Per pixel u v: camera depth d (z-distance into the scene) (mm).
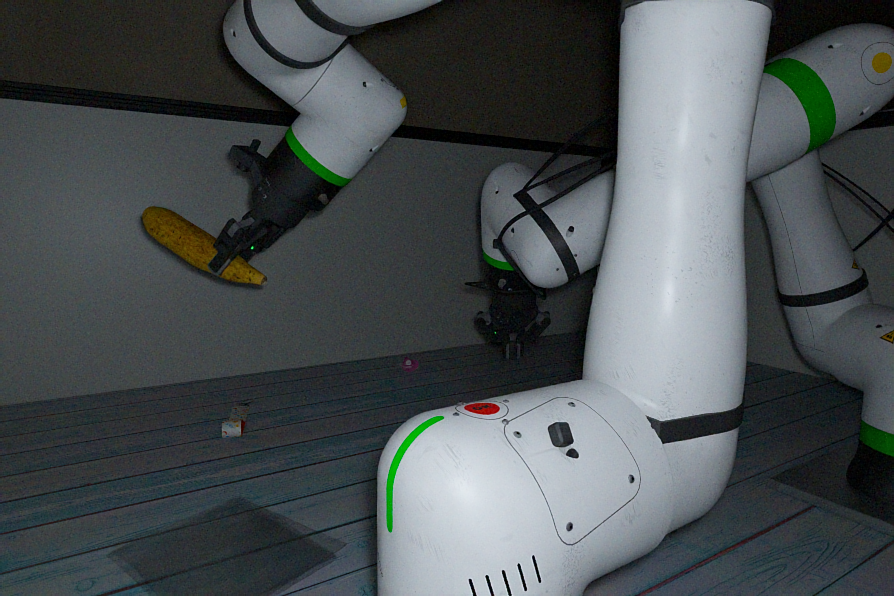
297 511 760
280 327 1459
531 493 321
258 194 763
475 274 1768
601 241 703
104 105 1176
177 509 762
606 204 696
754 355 1605
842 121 688
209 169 1325
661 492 376
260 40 576
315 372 1451
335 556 660
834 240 888
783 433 1066
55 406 1168
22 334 1172
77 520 731
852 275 889
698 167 395
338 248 1518
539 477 328
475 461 320
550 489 328
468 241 1739
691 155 395
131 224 1254
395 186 1585
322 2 464
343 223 1517
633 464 368
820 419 1145
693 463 407
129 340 1279
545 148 1819
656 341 408
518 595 315
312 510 764
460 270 1736
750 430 1079
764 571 641
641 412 400
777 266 951
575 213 701
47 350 1199
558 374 1459
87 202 1205
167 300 1310
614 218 443
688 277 401
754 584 618
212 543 683
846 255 890
